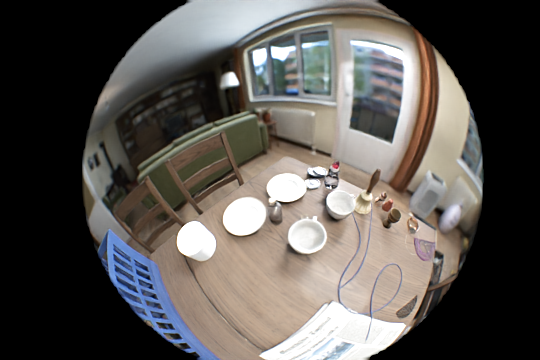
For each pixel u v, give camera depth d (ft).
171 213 1.655
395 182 3.953
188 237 0.832
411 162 3.044
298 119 6.531
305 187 1.444
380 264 0.691
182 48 2.342
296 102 5.934
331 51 3.163
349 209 1.119
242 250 0.969
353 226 1.056
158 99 5.860
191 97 8.939
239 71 6.200
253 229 1.081
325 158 6.398
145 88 3.692
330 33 2.438
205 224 1.174
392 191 4.184
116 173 3.583
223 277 0.753
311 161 6.255
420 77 1.201
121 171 4.556
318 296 0.619
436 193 1.994
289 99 6.040
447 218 1.496
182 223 1.863
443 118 1.218
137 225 1.052
